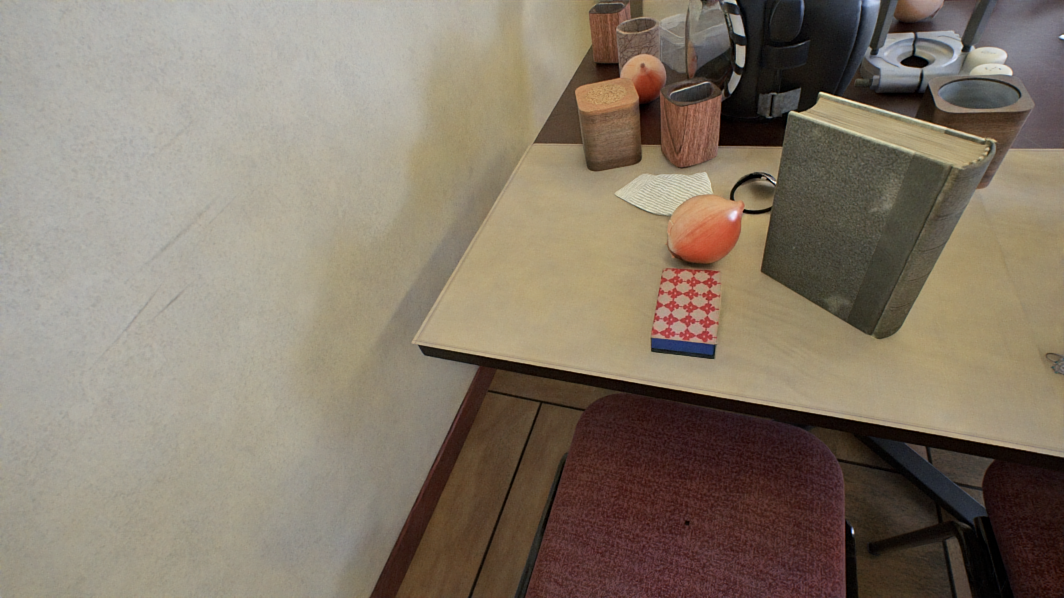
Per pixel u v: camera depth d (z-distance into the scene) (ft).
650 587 2.040
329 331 2.798
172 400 2.021
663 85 2.771
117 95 1.727
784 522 2.111
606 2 3.259
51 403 1.655
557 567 2.174
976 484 3.442
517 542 3.761
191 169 1.986
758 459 2.308
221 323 2.182
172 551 2.094
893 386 1.489
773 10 2.013
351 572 3.213
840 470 2.282
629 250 2.103
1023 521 1.995
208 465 2.200
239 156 2.171
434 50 3.407
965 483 3.458
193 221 2.017
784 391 1.546
